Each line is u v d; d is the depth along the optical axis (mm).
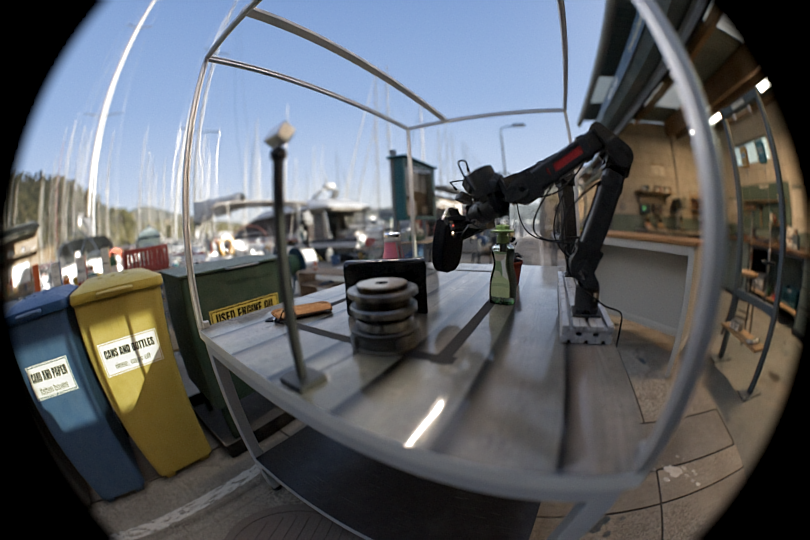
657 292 1407
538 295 841
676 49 73
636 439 181
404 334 520
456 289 1008
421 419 320
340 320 729
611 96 1930
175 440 647
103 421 343
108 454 285
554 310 683
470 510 503
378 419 323
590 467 175
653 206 3117
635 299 1635
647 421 794
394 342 519
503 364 444
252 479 747
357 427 307
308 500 537
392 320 537
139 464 496
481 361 465
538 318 641
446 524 463
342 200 10778
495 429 282
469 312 742
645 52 901
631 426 206
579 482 168
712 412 514
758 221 1120
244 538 415
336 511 509
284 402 415
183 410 732
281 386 393
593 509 163
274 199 364
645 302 1527
